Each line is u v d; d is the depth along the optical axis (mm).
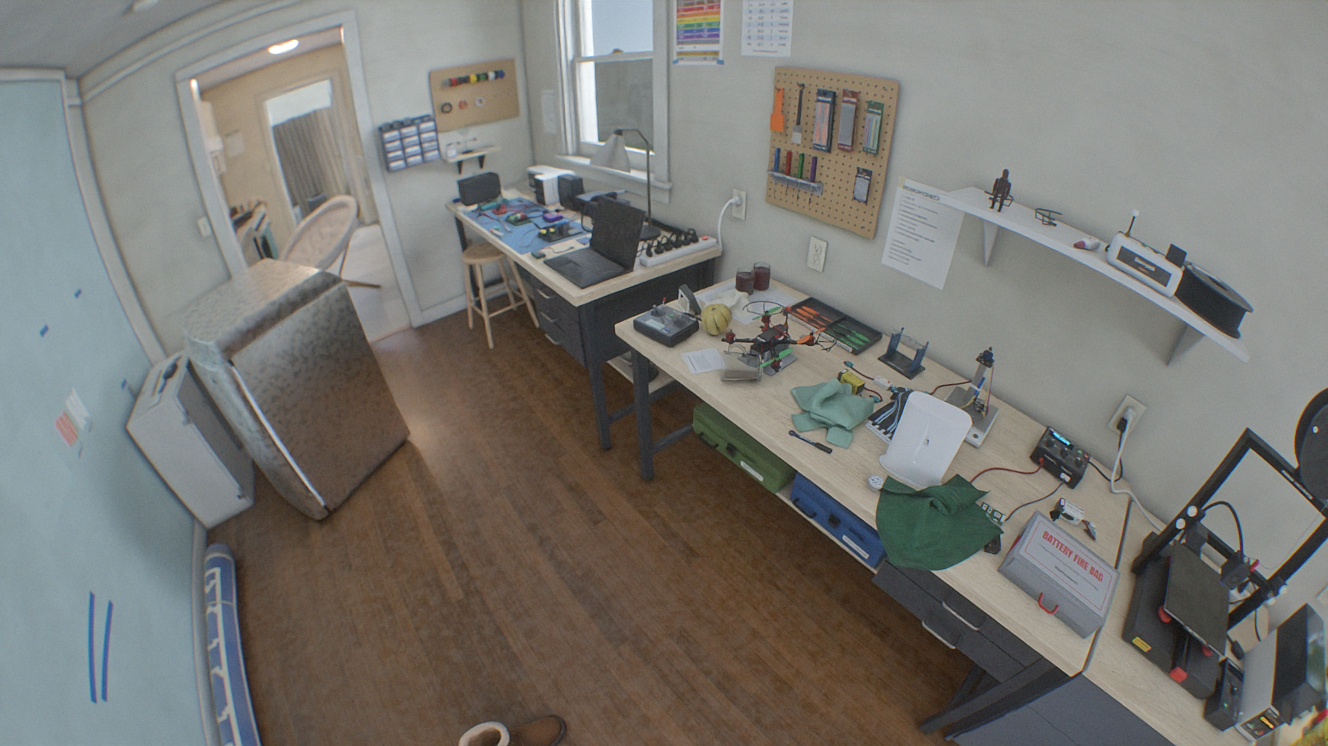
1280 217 357
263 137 3457
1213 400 632
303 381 1424
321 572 1447
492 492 1838
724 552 1644
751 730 1140
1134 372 808
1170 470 772
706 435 1809
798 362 1281
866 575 1546
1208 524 683
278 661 1115
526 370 2503
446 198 2611
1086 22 549
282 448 1386
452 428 2133
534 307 3063
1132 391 825
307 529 1595
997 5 689
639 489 1875
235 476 1561
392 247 2510
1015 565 701
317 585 1399
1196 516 547
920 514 828
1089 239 680
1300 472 301
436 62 2085
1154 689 491
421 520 1701
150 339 1502
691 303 1434
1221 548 487
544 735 1051
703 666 1307
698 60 1479
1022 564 688
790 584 1534
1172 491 775
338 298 1497
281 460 1377
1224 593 506
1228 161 428
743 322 1444
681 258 1739
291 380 1370
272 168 3720
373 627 1311
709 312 1346
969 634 804
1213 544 504
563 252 1802
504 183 2825
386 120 2089
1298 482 324
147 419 1108
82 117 651
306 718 986
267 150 3565
